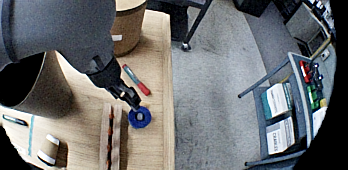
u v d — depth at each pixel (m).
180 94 1.537
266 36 2.552
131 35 0.558
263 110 1.347
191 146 1.252
